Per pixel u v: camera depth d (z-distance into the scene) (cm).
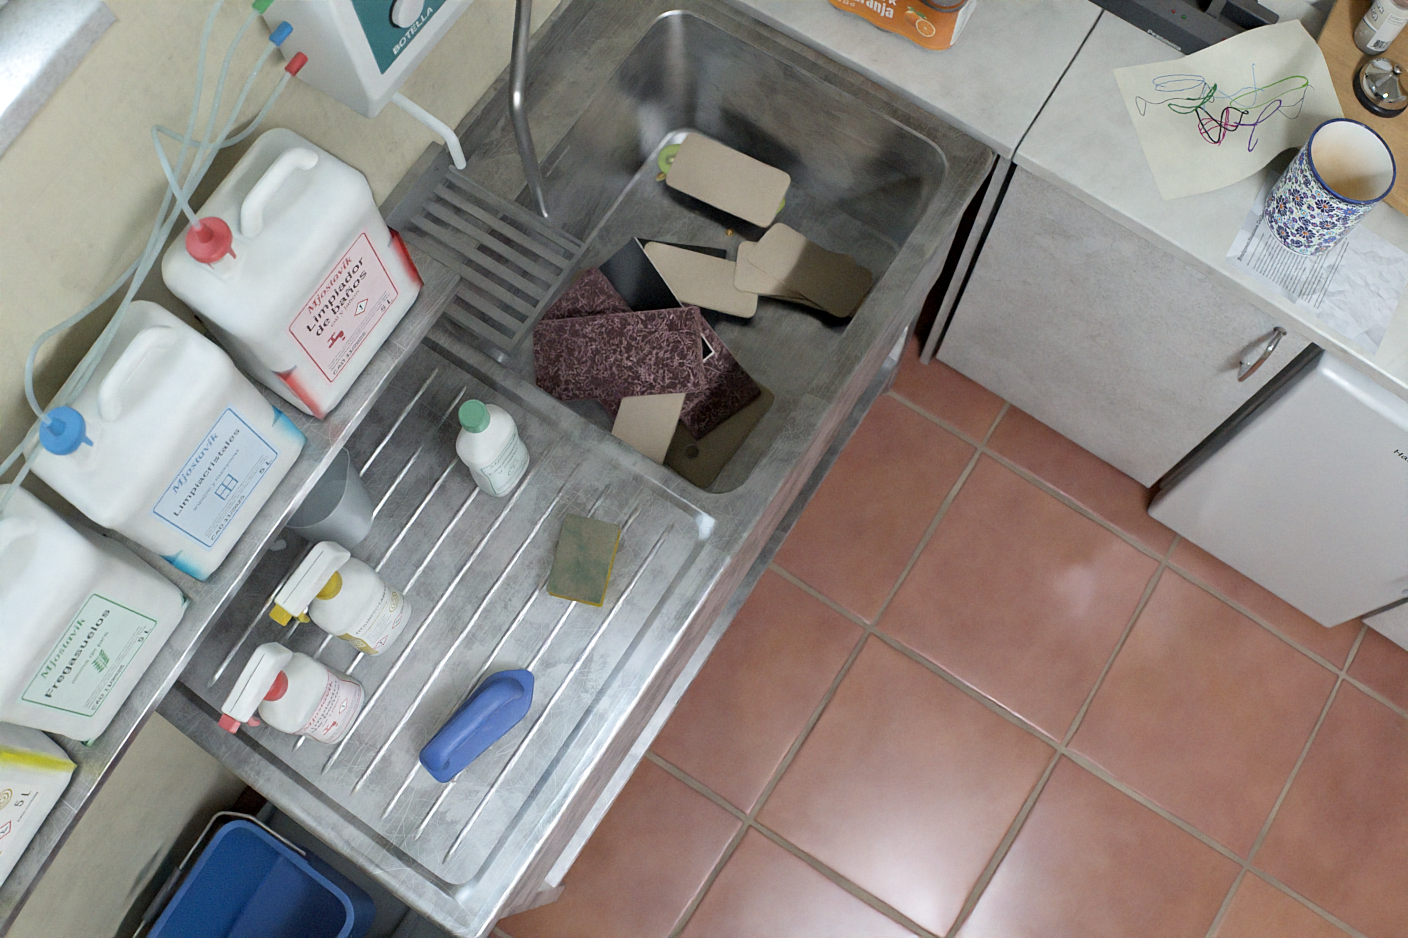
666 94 191.1
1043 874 226.7
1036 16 173.4
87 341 119.3
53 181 102.9
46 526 105.3
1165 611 240.0
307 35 112.6
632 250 186.1
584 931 225.4
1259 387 184.2
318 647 150.5
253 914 213.6
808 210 196.5
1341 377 166.6
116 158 108.8
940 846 228.6
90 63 99.1
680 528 154.2
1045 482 247.7
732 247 194.9
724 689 237.4
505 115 169.9
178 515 115.7
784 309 191.8
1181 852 227.1
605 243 195.4
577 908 226.6
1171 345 189.7
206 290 111.0
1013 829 229.4
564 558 149.9
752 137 193.5
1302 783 230.0
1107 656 237.8
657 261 189.9
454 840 144.2
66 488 106.3
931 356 252.4
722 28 173.6
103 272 115.9
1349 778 230.0
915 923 224.9
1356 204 147.4
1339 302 160.6
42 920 175.0
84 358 109.9
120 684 122.3
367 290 125.6
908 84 170.3
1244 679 235.9
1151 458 225.4
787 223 195.9
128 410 107.8
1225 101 168.1
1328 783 229.8
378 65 114.9
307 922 213.2
